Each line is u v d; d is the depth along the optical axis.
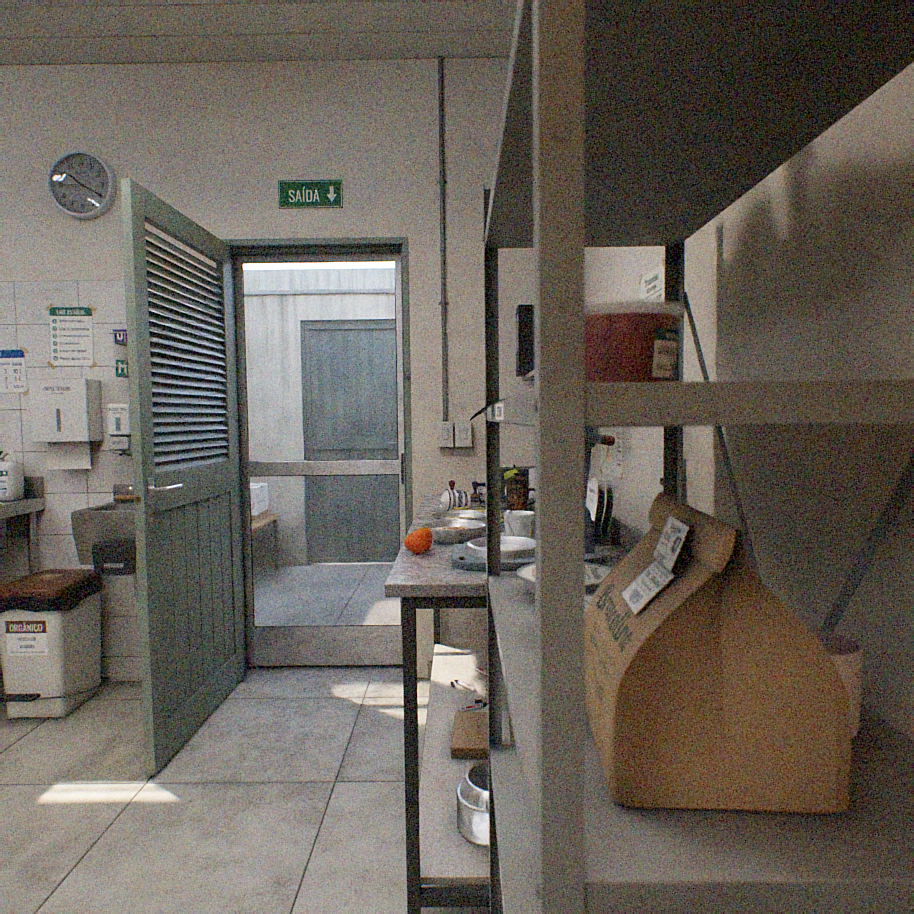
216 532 2.773
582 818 0.439
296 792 2.132
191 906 1.637
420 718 2.646
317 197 2.927
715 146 0.808
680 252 1.276
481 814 1.558
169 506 2.342
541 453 0.423
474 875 1.459
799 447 0.972
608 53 0.597
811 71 0.633
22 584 2.658
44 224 2.944
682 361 1.272
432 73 2.894
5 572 3.036
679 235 1.207
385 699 2.829
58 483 3.009
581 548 0.427
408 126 2.909
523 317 2.721
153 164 2.925
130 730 2.574
